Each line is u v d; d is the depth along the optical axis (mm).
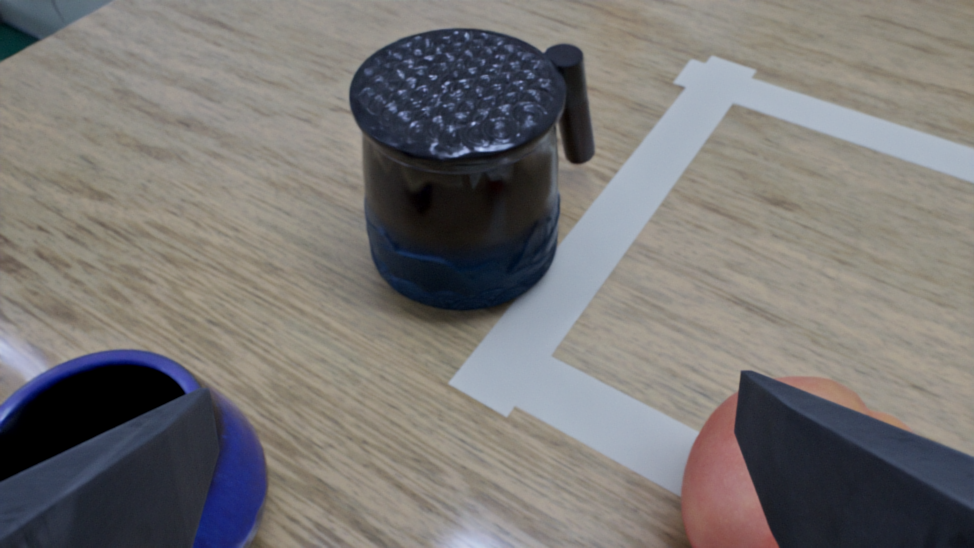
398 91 292
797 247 378
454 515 287
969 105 454
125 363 255
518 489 294
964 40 500
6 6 2122
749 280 364
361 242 379
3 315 349
